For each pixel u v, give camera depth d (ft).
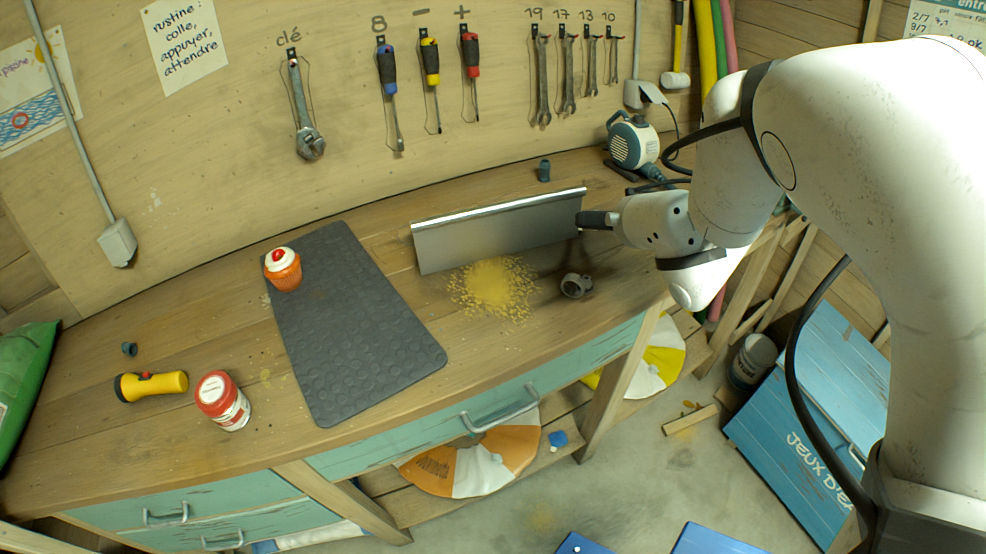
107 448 1.102
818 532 2.134
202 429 1.332
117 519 1.073
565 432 3.532
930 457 0.170
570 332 1.775
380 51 2.046
